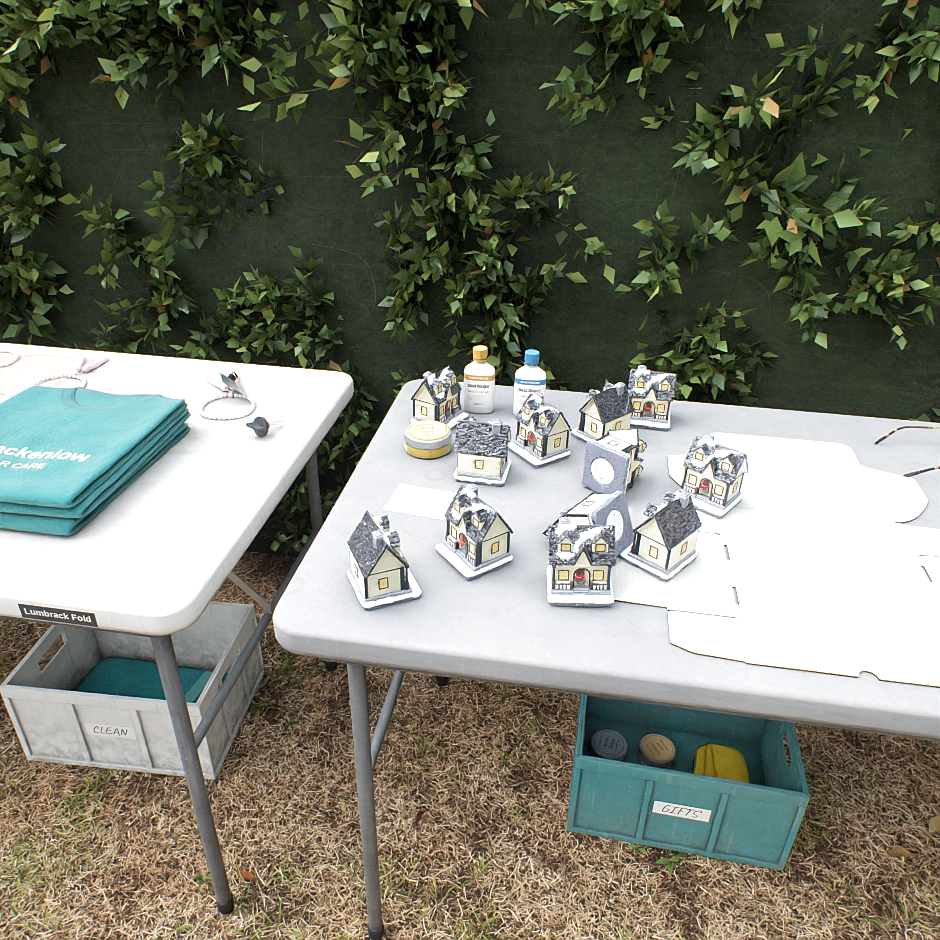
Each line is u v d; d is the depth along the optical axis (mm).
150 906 1368
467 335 1677
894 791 1609
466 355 1791
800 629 916
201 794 1197
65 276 1847
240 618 1738
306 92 1559
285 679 1834
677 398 1646
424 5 1354
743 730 1668
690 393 1739
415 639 891
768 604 954
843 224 1421
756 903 1399
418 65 1503
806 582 994
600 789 1427
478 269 1639
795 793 1336
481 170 1582
